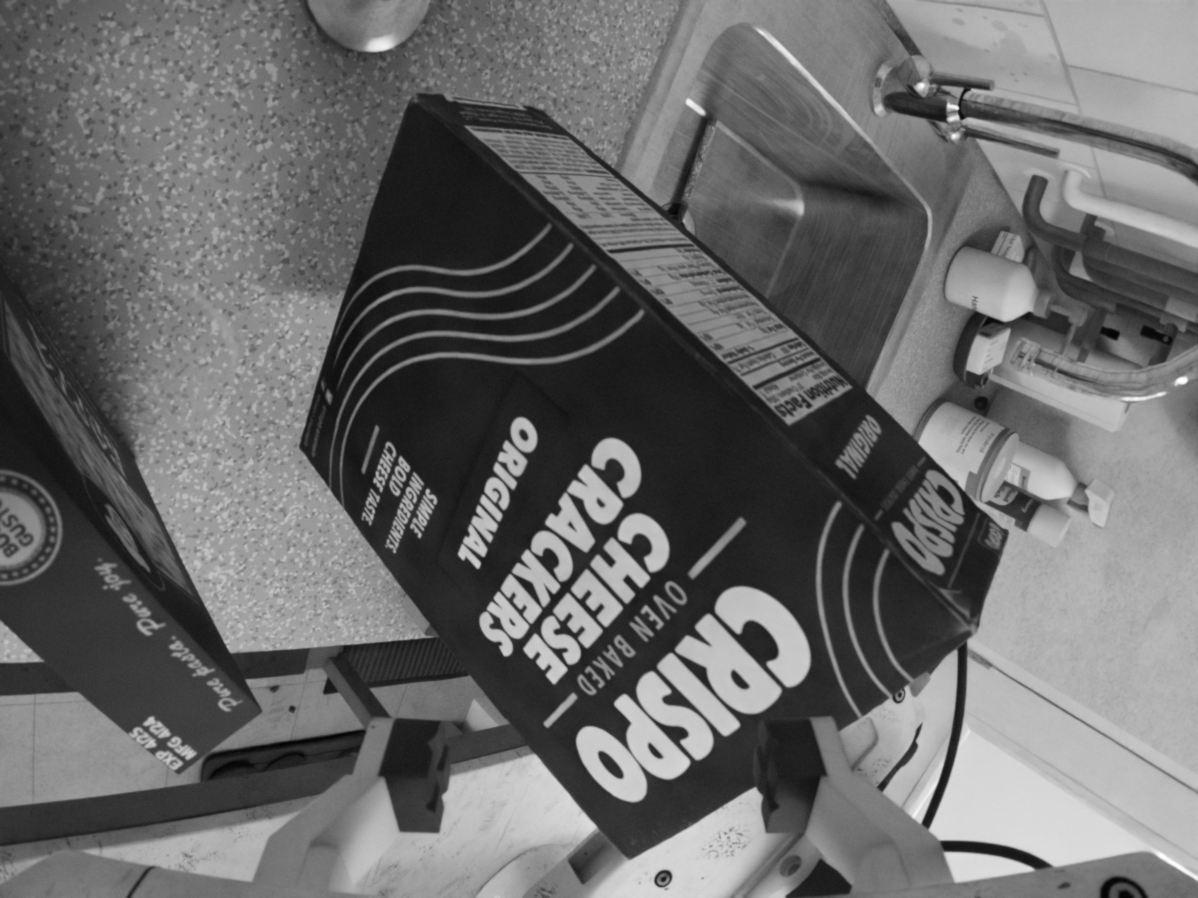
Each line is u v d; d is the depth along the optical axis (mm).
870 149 666
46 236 272
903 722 322
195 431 359
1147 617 1060
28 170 255
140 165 287
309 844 115
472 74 376
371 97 346
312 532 435
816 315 901
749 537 180
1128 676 1069
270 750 1625
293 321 372
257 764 1645
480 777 691
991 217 919
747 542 180
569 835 880
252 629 433
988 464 958
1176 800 1057
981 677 1324
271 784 561
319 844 115
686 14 445
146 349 325
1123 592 1090
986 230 924
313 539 437
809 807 135
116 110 270
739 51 550
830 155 731
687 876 287
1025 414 1226
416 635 533
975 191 852
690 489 186
